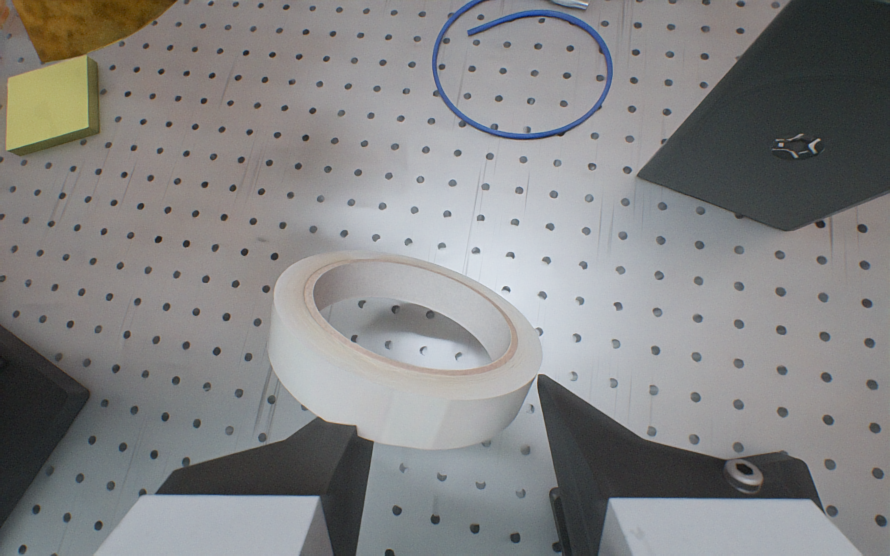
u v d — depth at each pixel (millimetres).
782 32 147
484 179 281
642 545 64
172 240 296
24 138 320
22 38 359
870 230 247
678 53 288
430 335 260
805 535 65
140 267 294
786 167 204
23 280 301
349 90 310
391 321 265
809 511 69
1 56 356
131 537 69
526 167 280
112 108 330
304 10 333
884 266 241
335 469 85
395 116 301
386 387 97
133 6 215
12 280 302
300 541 67
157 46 340
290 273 138
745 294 246
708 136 209
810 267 246
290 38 328
